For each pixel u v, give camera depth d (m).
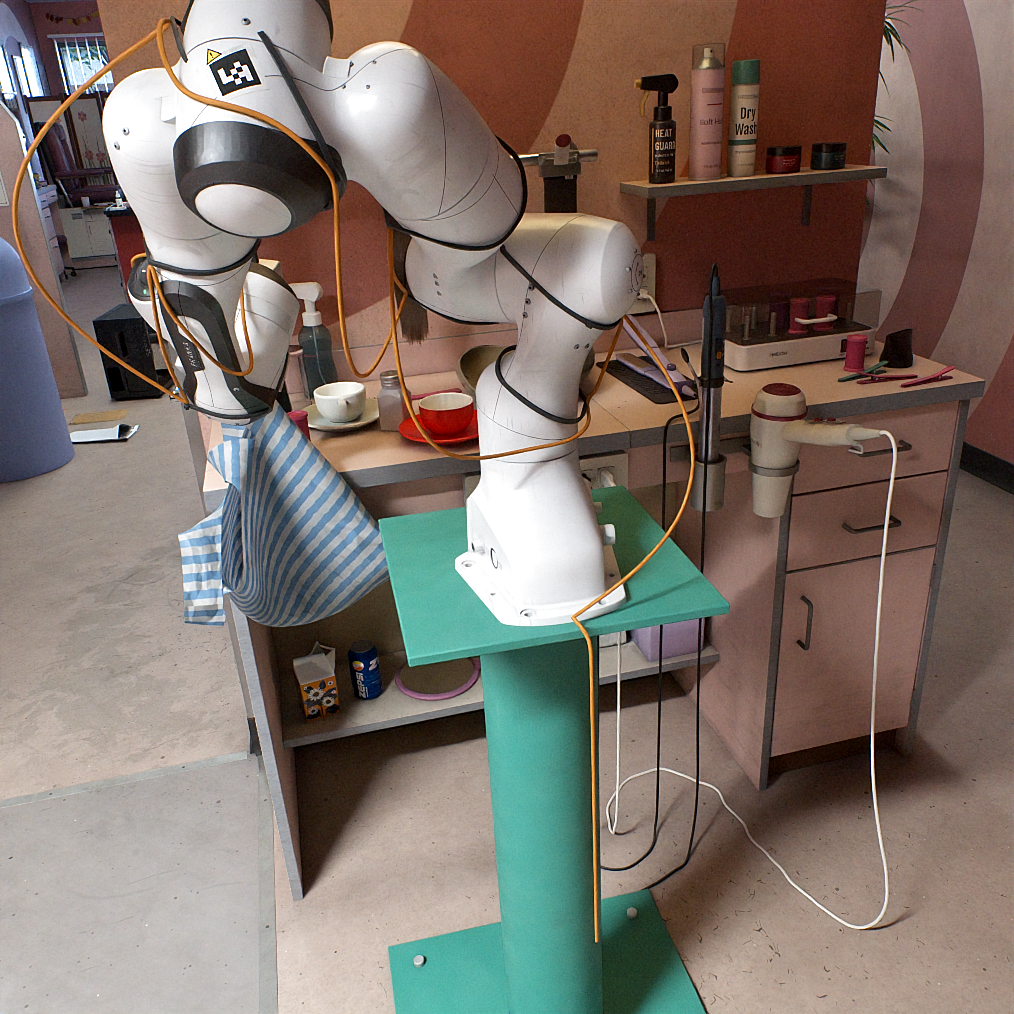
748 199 1.885
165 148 0.691
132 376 4.821
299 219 0.666
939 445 1.670
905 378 1.634
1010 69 2.919
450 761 2.048
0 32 9.093
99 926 1.680
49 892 1.761
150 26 1.507
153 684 2.394
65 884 1.777
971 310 3.245
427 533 1.136
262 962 1.588
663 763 2.002
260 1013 1.498
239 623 1.456
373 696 1.902
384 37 1.600
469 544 1.050
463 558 1.046
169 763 2.096
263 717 1.536
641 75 1.734
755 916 1.620
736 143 1.734
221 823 1.907
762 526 1.712
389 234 0.767
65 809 1.973
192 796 1.988
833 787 1.905
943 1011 1.436
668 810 1.870
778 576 1.695
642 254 0.874
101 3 1.478
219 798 1.978
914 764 1.955
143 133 0.686
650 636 1.951
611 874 1.725
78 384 4.956
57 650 2.577
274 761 1.576
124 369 4.803
